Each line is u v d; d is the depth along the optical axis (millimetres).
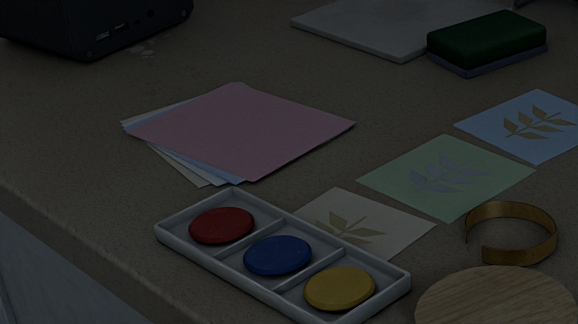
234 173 752
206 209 707
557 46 943
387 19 992
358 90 876
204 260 649
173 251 674
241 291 634
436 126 814
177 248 667
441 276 641
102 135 819
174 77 911
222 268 637
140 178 758
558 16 1006
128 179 758
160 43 979
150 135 808
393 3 1028
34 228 748
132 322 755
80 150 799
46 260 833
